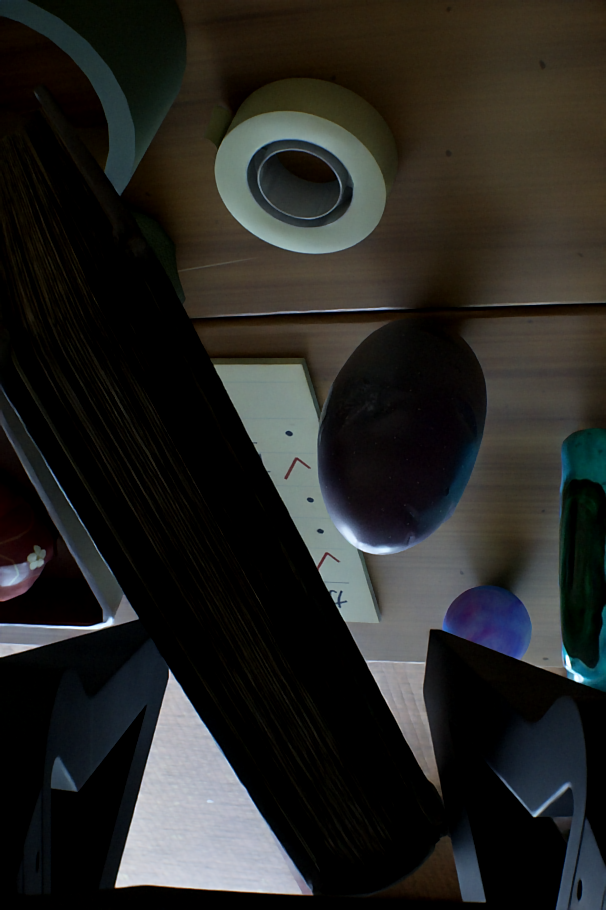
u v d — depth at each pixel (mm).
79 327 173
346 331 542
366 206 475
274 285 534
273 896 108
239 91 477
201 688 190
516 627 602
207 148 497
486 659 203
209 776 2213
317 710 199
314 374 561
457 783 201
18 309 185
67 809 190
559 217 483
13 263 203
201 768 2202
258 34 460
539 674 195
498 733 182
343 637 192
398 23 445
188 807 2300
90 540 636
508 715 178
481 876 185
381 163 464
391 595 645
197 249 531
